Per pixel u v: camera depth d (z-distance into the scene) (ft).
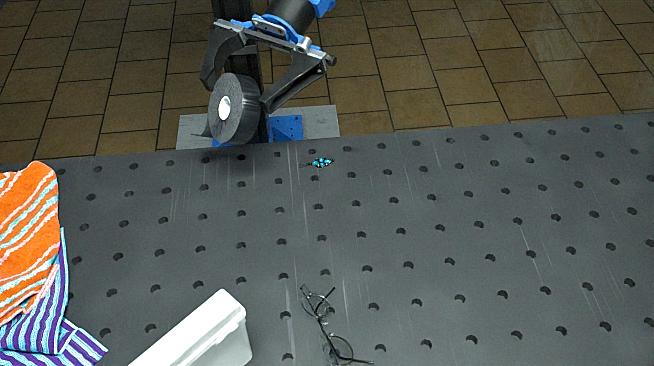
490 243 2.319
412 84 6.930
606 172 2.563
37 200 2.433
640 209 2.422
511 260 2.264
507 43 7.448
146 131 6.458
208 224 2.405
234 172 2.598
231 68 3.269
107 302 2.168
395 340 2.048
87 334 2.073
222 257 2.294
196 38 7.631
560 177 2.547
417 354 2.012
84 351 2.029
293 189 2.525
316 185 2.539
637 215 2.401
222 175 2.587
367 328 2.081
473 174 2.567
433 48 7.402
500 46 7.408
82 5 8.211
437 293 2.171
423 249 2.305
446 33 7.617
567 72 7.035
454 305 2.137
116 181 2.573
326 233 2.365
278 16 2.243
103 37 7.680
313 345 2.041
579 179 2.538
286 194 2.507
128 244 2.344
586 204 2.444
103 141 6.362
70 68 7.244
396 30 7.680
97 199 2.505
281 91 2.205
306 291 2.186
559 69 7.076
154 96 6.858
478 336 2.053
